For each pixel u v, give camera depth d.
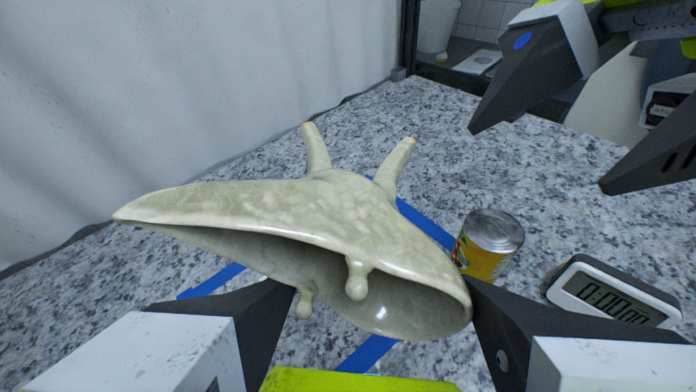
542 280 0.402
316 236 0.090
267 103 0.702
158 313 0.084
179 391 0.059
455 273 0.104
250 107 0.667
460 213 0.503
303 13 0.630
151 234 0.569
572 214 0.471
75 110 0.480
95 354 0.069
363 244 0.098
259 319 0.096
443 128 0.686
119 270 0.517
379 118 0.755
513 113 0.145
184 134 0.620
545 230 0.457
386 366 0.354
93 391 0.058
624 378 0.053
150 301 0.463
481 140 0.635
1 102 0.425
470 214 0.380
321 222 0.095
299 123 0.776
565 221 0.463
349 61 0.793
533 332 0.070
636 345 0.061
